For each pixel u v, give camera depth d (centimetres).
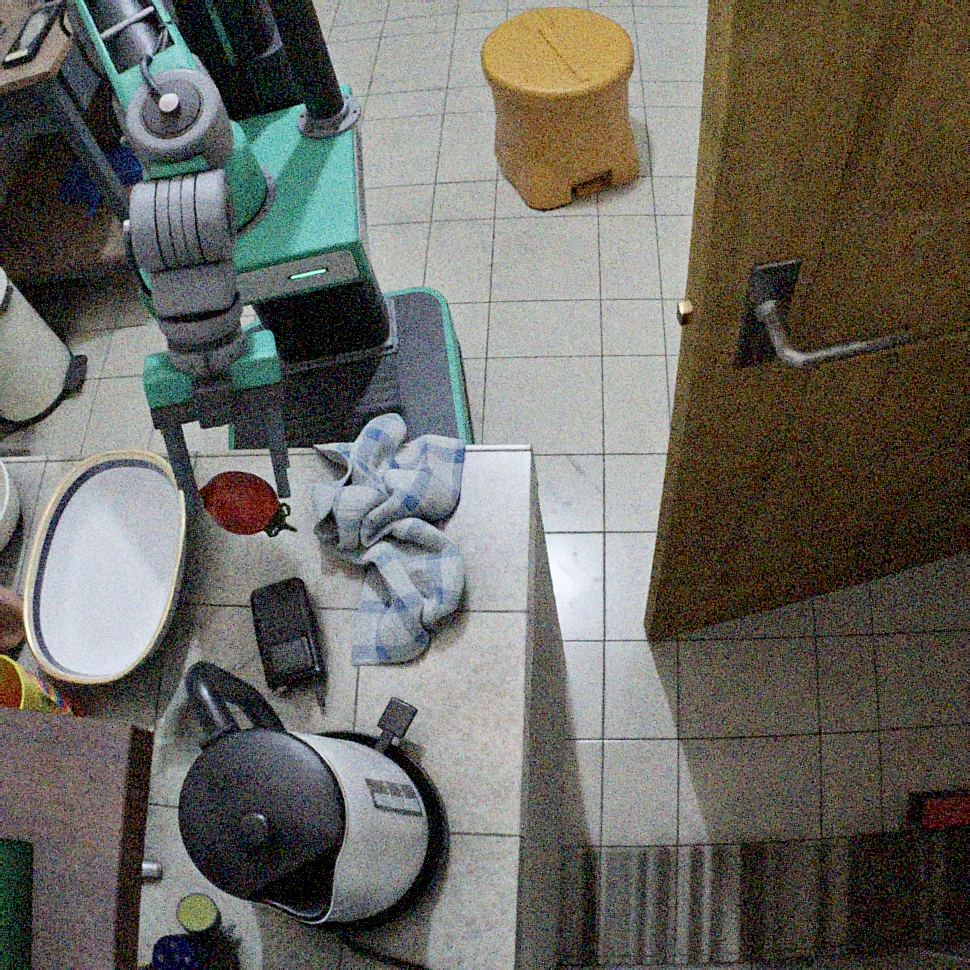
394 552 83.9
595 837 157.4
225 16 99.5
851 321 79.4
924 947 133.6
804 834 152.7
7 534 89.8
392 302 178.5
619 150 208.0
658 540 128.6
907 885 145.6
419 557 84.9
